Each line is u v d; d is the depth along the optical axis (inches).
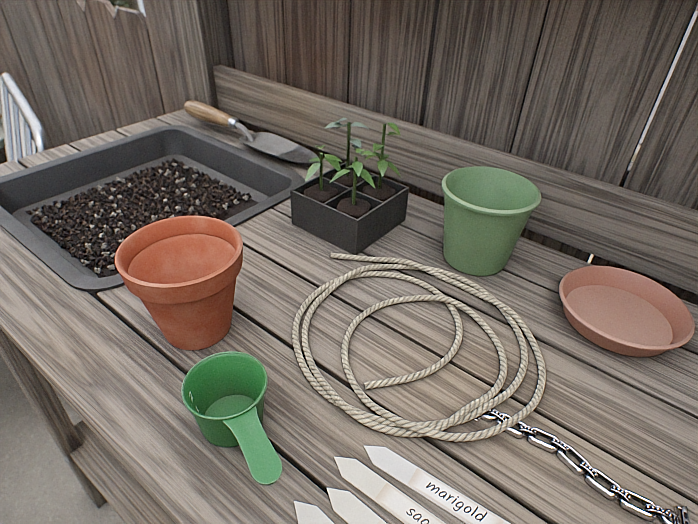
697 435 15.91
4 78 44.96
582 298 21.08
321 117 31.46
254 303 20.44
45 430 52.82
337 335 19.08
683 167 21.89
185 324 16.87
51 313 19.60
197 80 37.13
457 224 21.02
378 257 22.79
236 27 36.20
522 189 22.07
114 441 15.12
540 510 13.80
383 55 29.13
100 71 52.75
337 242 23.78
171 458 14.72
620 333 19.41
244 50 36.80
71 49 54.77
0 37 66.32
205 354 18.09
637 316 20.25
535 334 19.45
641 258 22.58
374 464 14.70
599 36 21.67
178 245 18.65
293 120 33.28
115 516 45.77
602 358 18.51
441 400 16.73
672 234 21.24
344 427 15.77
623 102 22.28
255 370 15.52
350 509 13.59
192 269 19.23
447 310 20.44
